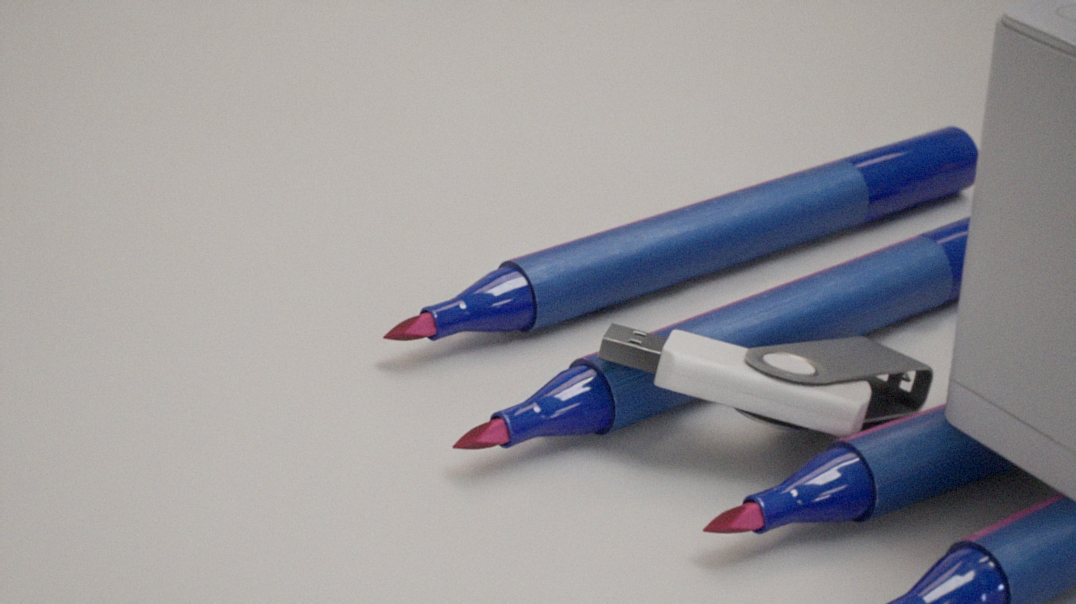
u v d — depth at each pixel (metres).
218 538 0.433
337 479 0.450
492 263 0.528
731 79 0.619
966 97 0.608
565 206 0.553
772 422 0.444
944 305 0.511
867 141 0.585
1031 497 0.445
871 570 0.424
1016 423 0.421
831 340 0.469
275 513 0.440
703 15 0.658
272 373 0.485
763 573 0.423
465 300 0.487
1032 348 0.412
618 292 0.502
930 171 0.543
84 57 0.631
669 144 0.583
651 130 0.590
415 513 0.440
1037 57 0.391
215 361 0.489
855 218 0.535
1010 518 0.411
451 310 0.485
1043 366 0.411
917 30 0.648
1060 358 0.407
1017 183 0.404
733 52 0.635
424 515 0.439
